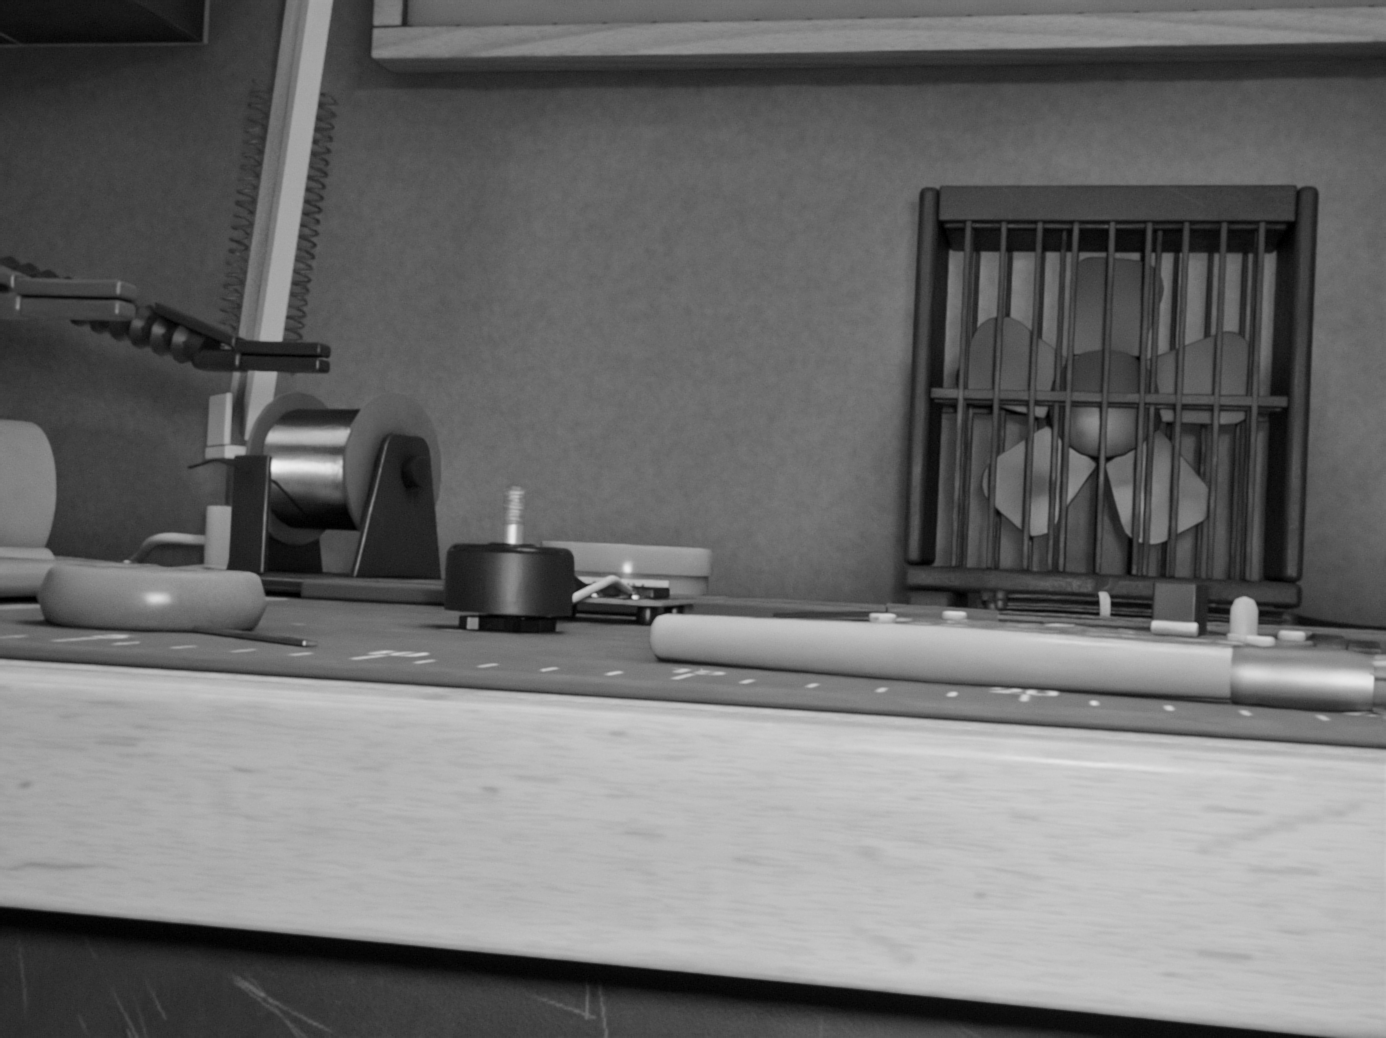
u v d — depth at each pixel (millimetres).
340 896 240
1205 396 668
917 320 691
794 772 228
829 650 282
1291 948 214
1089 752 221
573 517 884
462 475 898
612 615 505
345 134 917
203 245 932
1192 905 217
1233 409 683
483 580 372
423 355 904
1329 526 808
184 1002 282
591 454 883
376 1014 276
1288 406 663
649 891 231
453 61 882
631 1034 267
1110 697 263
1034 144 842
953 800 223
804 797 227
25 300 397
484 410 896
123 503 937
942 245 718
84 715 249
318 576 616
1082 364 703
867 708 246
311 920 241
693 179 877
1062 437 703
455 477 898
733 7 851
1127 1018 252
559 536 886
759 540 864
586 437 884
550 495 887
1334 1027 213
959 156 849
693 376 874
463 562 375
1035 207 683
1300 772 215
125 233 942
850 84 862
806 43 836
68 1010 287
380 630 359
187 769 246
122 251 942
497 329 896
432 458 680
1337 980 213
